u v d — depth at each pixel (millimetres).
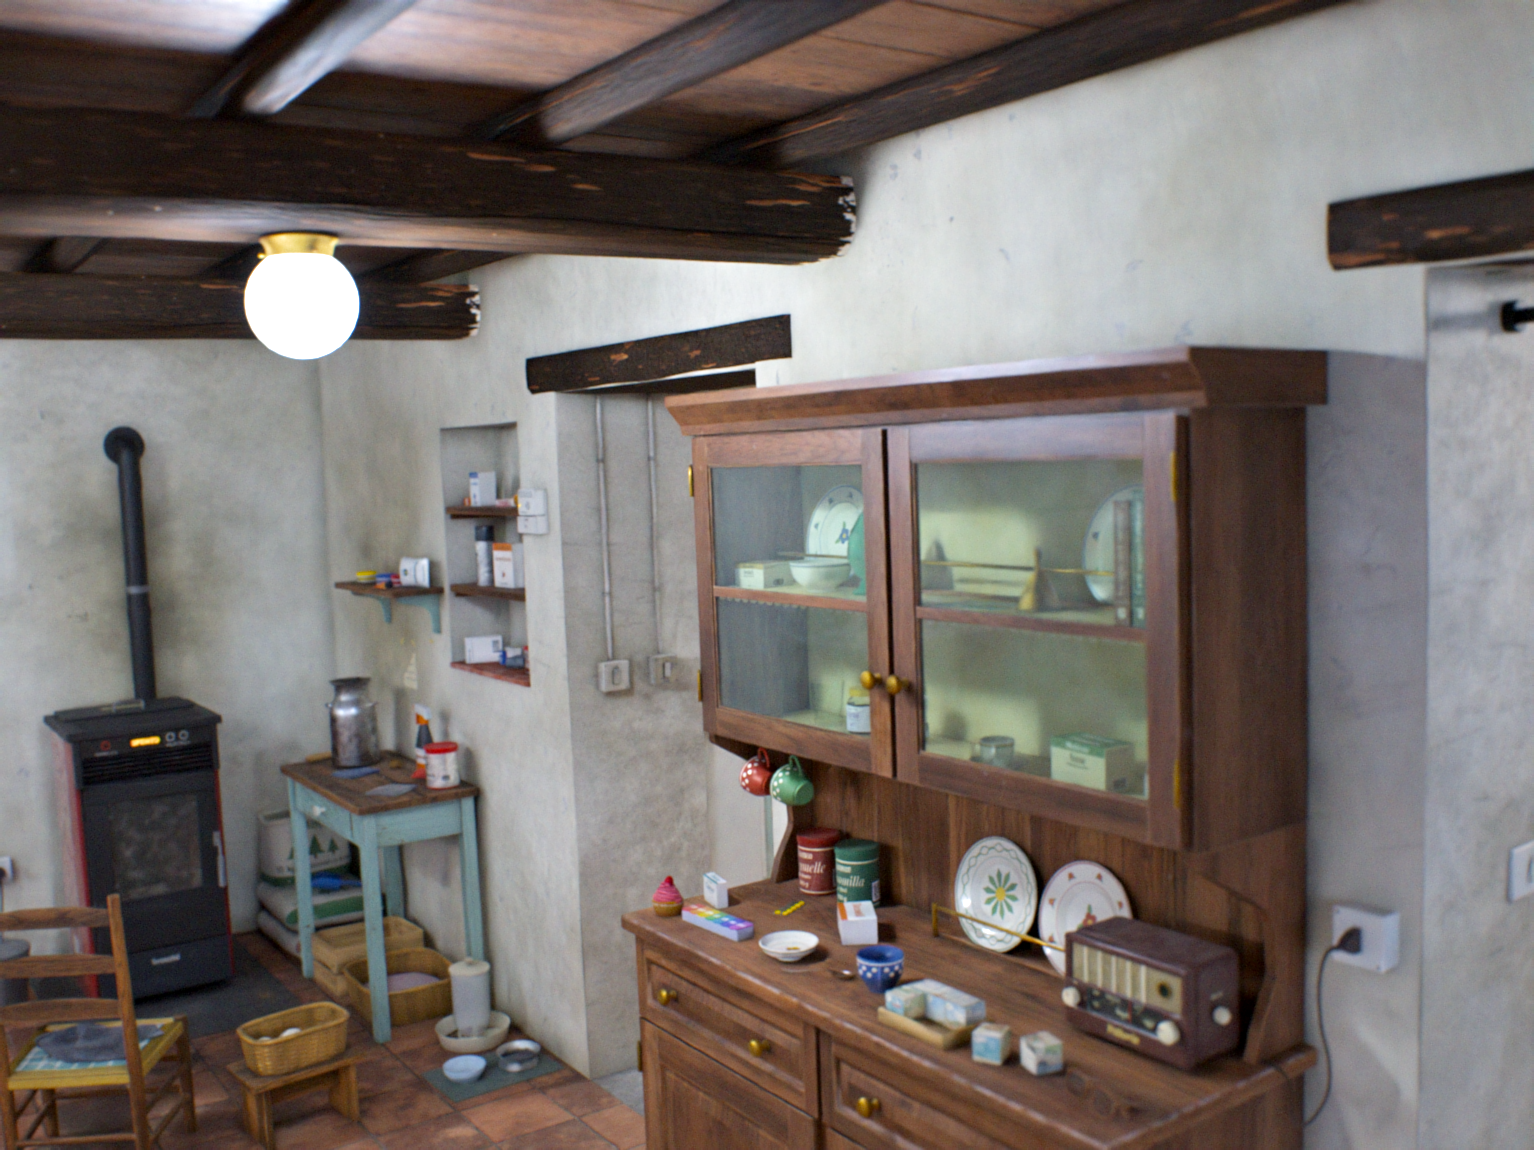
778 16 1851
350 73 2231
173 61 2110
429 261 4096
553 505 4089
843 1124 2358
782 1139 2527
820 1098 2421
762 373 3199
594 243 2613
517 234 2503
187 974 4908
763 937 2656
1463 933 2054
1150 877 2368
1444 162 1876
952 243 2668
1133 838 2040
